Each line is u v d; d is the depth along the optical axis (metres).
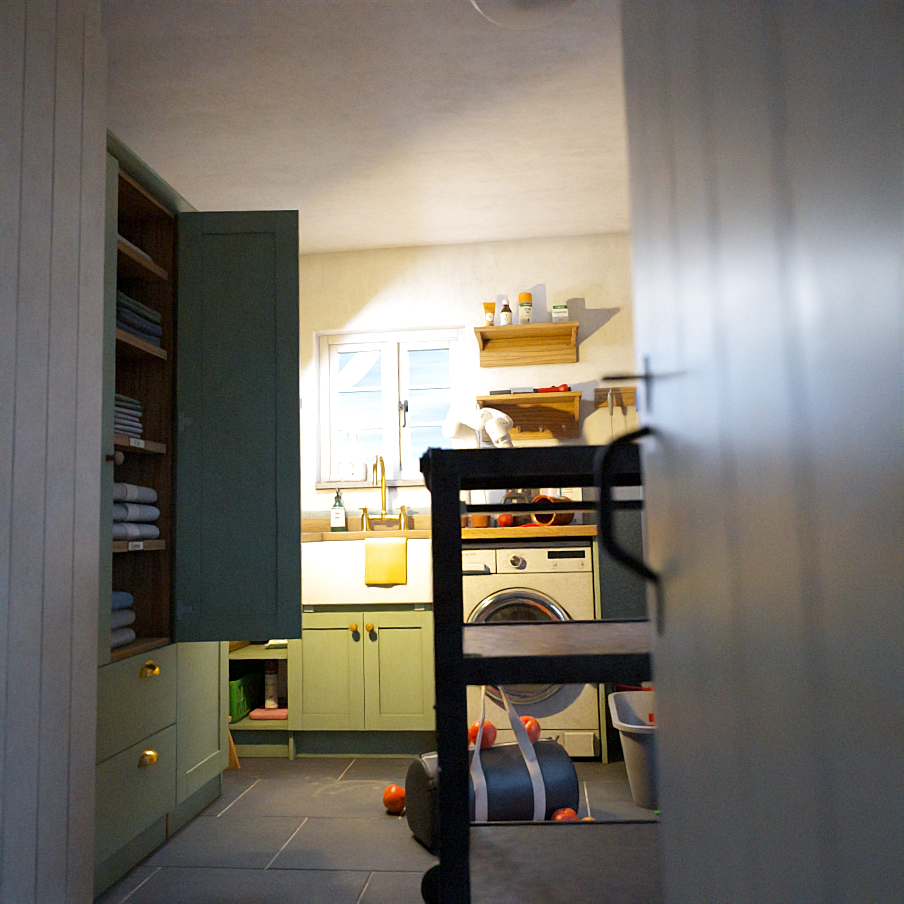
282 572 2.529
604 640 1.698
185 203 2.652
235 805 2.751
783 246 0.311
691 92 0.475
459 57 2.416
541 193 3.416
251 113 2.705
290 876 2.169
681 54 0.501
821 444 0.278
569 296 3.902
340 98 2.626
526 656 1.469
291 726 3.273
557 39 2.339
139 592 2.540
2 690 1.394
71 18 1.685
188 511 2.541
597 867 1.710
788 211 0.304
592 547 3.265
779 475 0.328
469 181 3.279
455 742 1.454
